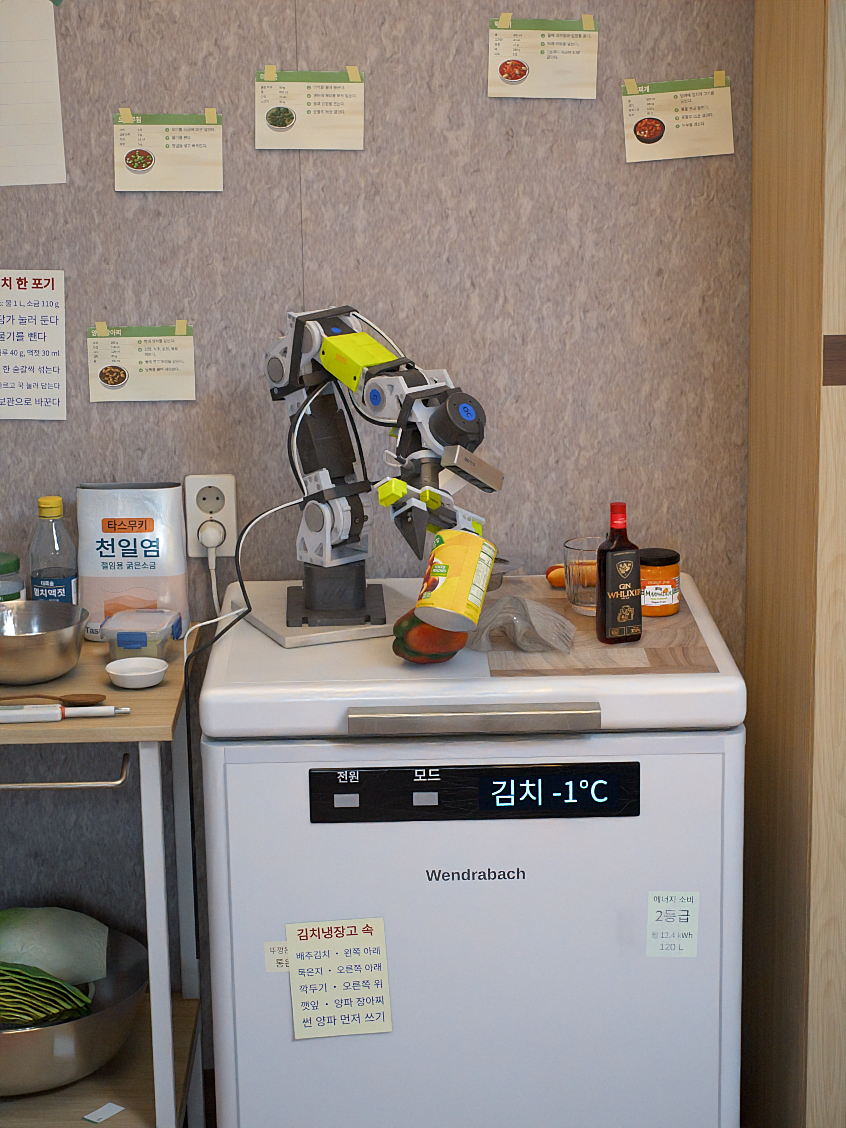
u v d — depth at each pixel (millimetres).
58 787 3067
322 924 3056
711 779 3020
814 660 3010
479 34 3404
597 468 3548
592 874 3047
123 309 3486
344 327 3203
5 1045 3249
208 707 2992
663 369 3516
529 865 3043
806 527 3039
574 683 2997
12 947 3463
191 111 3423
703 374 3518
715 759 3014
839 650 3002
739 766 3026
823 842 3060
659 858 3043
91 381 3507
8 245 3463
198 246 3467
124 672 3287
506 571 3376
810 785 3059
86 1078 3401
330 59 3409
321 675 3038
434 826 3030
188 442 3532
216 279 3478
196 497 3540
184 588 3460
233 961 3067
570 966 3075
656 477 3552
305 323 3173
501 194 3455
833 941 3091
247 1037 3091
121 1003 3328
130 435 3528
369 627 3196
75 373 3506
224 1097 3116
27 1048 3260
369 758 3007
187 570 3490
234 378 3511
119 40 3399
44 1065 3287
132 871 3682
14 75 3408
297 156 3439
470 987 3080
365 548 3274
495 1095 3114
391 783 3012
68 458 3535
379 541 3569
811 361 2977
